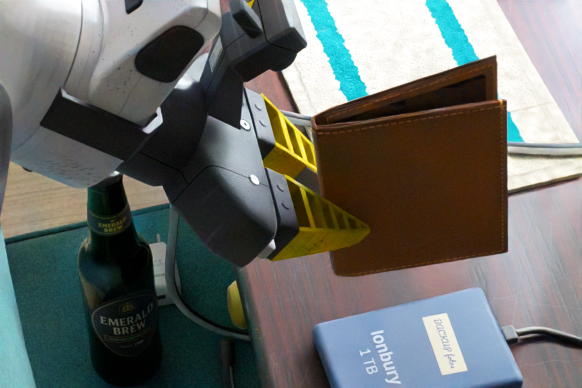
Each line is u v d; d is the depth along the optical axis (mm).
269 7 771
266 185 799
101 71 730
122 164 782
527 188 1119
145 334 1291
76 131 736
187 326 1380
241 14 751
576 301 1054
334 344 1015
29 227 2093
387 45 1209
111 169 759
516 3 1245
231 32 775
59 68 724
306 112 1163
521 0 1247
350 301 1056
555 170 1125
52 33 724
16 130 730
